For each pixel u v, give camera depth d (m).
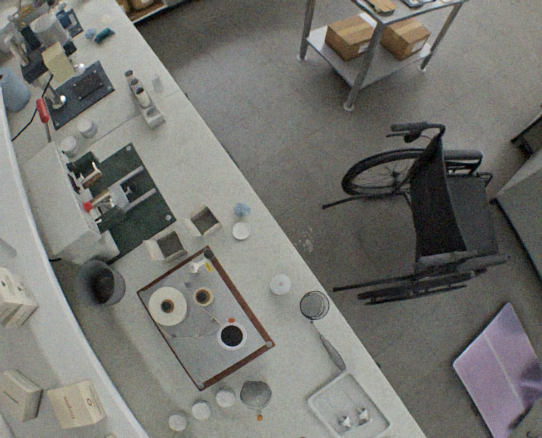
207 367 0.901
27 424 0.431
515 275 1.933
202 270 0.969
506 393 1.674
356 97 2.235
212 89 2.230
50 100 1.178
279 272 1.033
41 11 1.098
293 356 0.971
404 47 1.920
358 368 0.961
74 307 0.990
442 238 1.252
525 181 1.611
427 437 1.669
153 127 1.141
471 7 2.647
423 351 1.817
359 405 0.927
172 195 1.089
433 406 1.724
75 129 1.152
